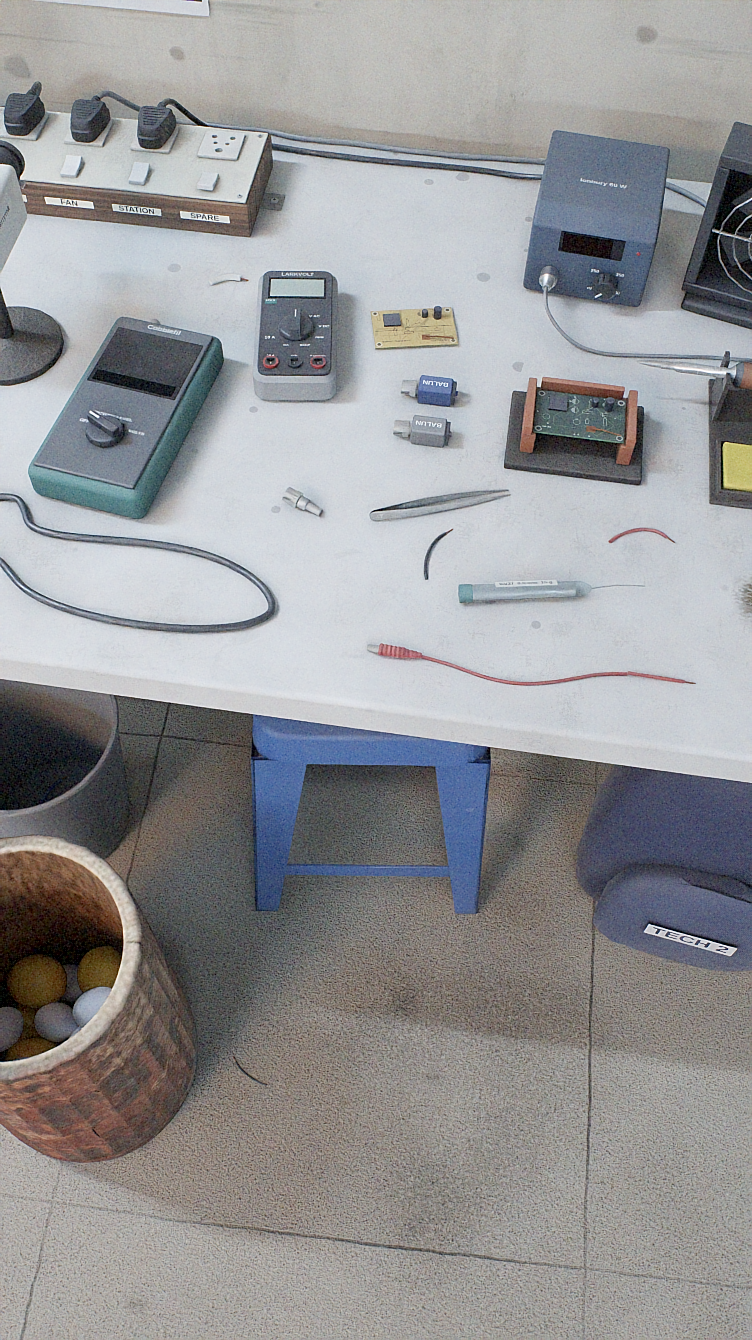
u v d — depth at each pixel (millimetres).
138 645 917
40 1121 1192
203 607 937
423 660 915
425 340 1095
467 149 1305
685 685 909
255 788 1292
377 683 904
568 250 1085
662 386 1077
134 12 1222
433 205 1205
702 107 1222
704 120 1234
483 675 906
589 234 1067
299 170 1231
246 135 1194
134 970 1104
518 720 889
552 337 1107
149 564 958
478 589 937
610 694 903
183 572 954
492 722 890
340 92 1268
